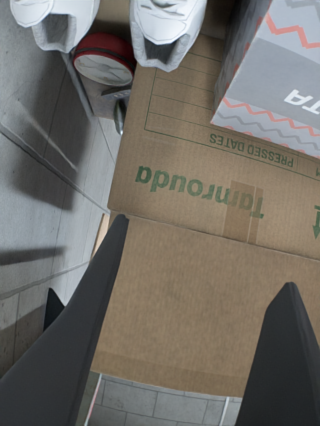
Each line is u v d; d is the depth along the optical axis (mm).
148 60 344
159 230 402
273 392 69
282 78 243
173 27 249
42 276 679
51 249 722
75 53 456
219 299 390
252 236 412
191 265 396
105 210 1567
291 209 417
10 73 356
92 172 1059
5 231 445
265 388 73
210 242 404
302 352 64
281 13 168
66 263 904
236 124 367
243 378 370
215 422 2234
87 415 457
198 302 387
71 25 310
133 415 2211
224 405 2247
